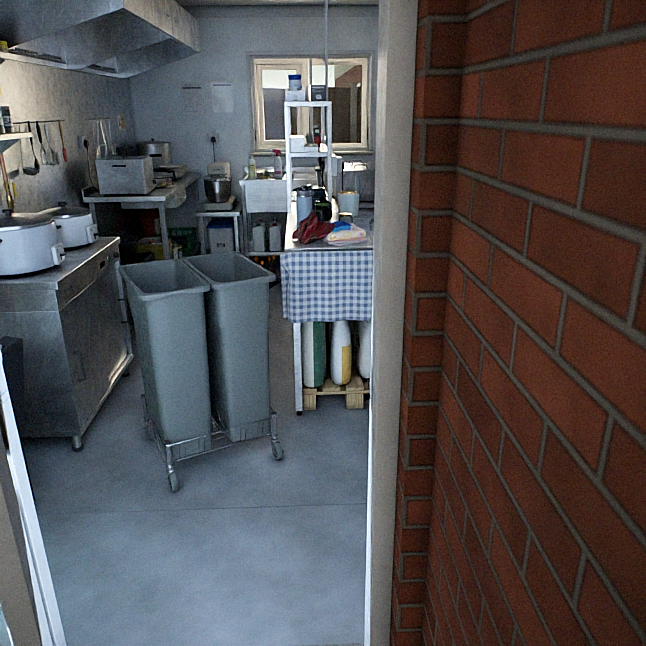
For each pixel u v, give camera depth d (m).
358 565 2.001
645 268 0.434
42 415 2.583
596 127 0.501
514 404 0.711
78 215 2.902
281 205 5.369
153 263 2.560
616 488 0.482
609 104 0.479
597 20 0.495
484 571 0.847
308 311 2.635
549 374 0.608
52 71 3.824
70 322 2.539
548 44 0.592
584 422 0.534
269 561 2.023
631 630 0.464
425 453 1.150
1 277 2.440
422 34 0.911
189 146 5.751
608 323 0.488
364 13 5.390
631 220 0.451
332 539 2.122
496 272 0.765
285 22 5.389
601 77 0.491
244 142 5.758
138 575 1.968
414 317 1.045
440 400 1.095
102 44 3.931
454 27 0.878
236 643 1.713
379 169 1.081
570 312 0.557
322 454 2.644
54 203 3.808
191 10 5.325
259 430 2.567
